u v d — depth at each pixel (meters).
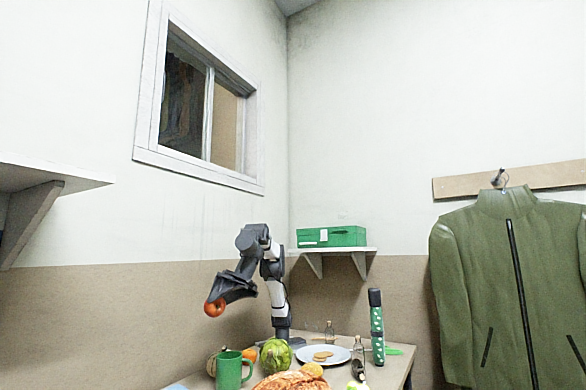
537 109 1.160
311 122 1.696
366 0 1.650
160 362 0.876
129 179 0.856
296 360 1.052
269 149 1.562
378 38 1.571
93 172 0.526
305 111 1.731
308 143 1.681
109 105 0.830
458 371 1.007
